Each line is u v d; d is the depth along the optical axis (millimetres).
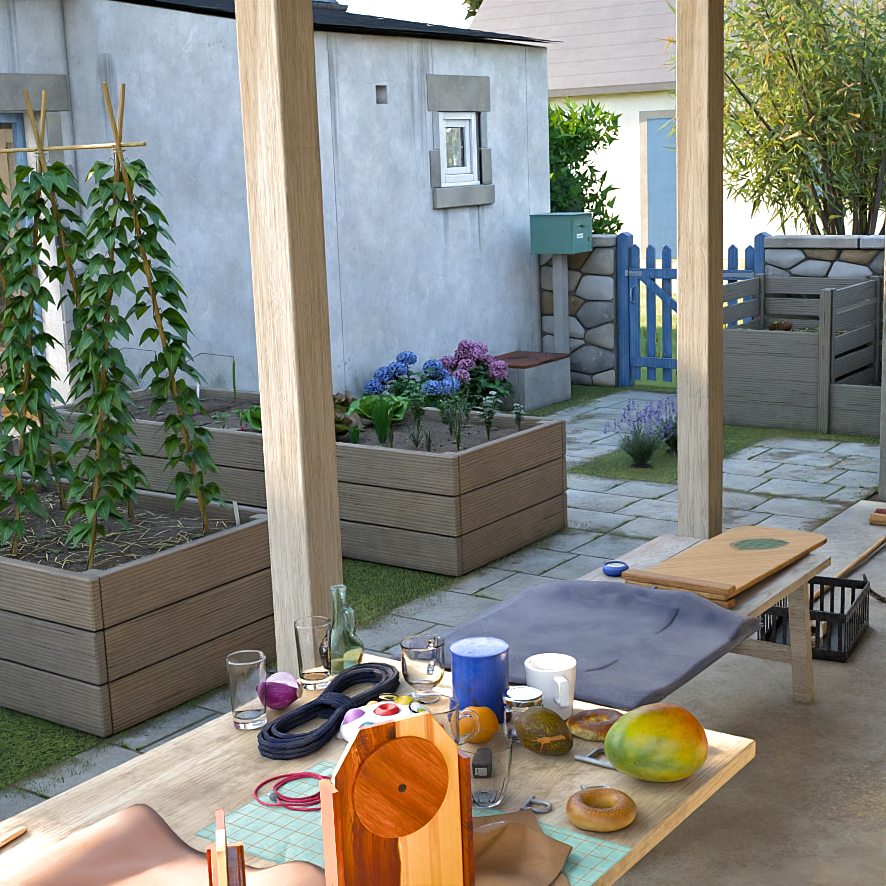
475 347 9190
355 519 6089
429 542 5872
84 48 9255
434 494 5827
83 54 9271
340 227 8571
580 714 2387
